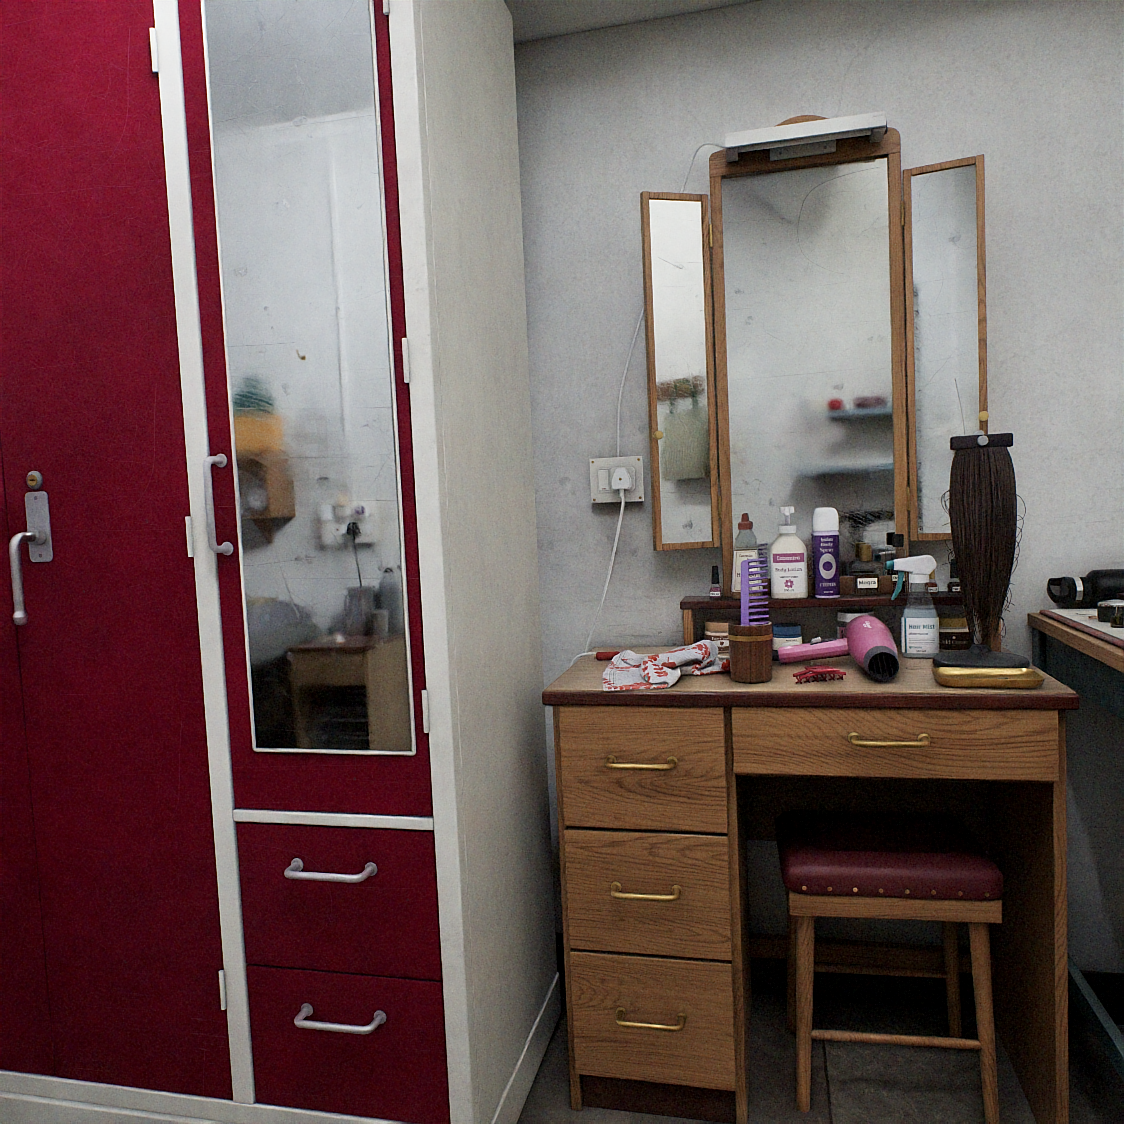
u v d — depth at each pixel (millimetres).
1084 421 1606
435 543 1205
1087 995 1438
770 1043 1652
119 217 1286
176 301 1271
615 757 1411
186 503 1295
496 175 1506
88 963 1399
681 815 1393
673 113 1735
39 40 1295
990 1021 1402
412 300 1187
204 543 1290
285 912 1308
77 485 1337
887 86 1642
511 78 1616
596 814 1426
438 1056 1266
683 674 1488
